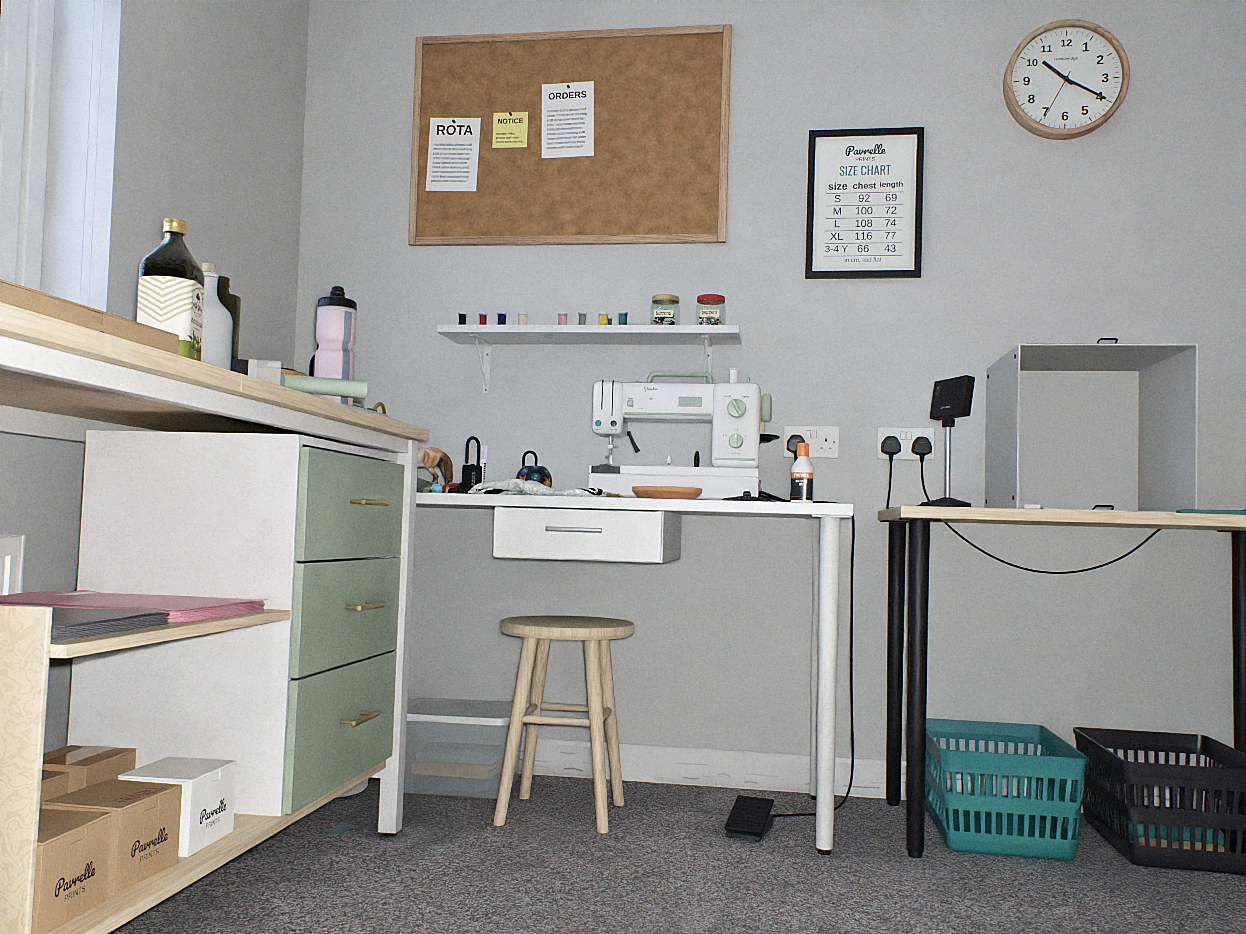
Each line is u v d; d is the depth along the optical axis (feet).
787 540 9.202
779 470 9.246
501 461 9.624
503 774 7.802
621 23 9.684
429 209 9.813
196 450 6.072
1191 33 8.941
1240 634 8.361
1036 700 8.826
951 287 9.115
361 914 5.951
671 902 6.285
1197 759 8.383
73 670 6.109
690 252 9.471
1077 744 8.438
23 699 4.066
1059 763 7.327
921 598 7.361
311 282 9.996
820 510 7.304
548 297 9.644
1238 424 8.715
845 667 9.070
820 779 7.317
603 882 6.594
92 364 4.083
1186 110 8.912
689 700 9.251
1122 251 8.924
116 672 6.069
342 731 6.536
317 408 5.836
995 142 9.128
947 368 9.082
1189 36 8.942
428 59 9.895
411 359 9.806
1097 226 8.965
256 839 5.544
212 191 8.511
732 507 7.395
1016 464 7.710
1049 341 8.970
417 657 9.639
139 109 7.548
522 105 9.734
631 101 9.582
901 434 9.067
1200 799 7.198
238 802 5.917
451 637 9.602
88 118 7.246
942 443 9.053
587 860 7.019
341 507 6.438
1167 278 8.859
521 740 9.416
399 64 9.984
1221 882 7.025
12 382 4.922
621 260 9.561
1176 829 7.743
